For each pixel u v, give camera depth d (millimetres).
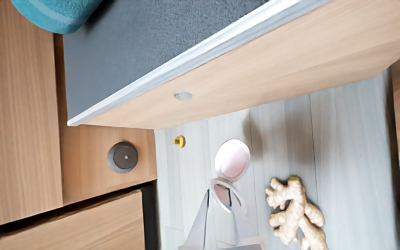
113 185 423
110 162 414
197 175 458
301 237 314
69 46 302
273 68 178
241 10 108
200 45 127
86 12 196
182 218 497
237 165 262
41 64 305
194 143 461
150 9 163
